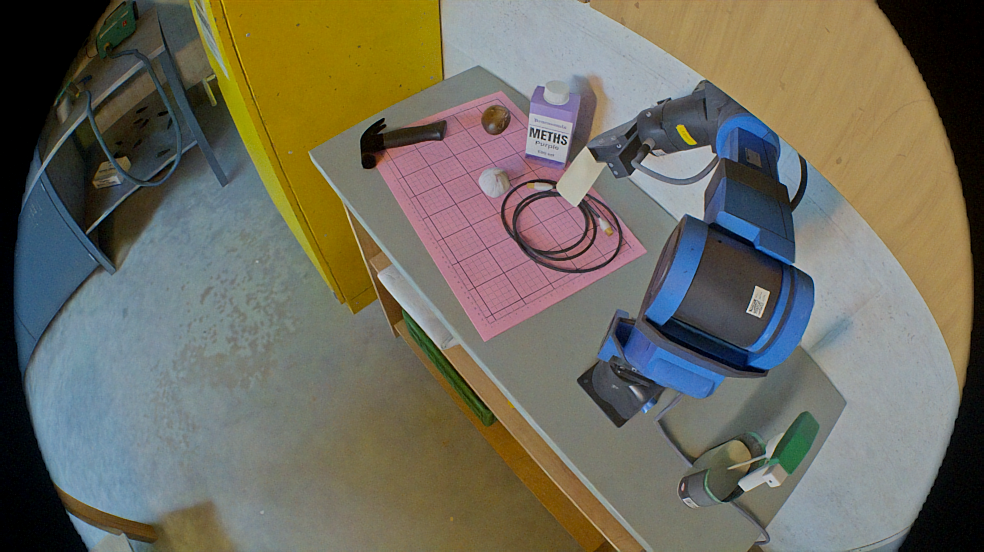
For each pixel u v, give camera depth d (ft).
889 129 0.548
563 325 2.265
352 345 5.328
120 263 5.784
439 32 3.296
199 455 4.587
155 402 4.833
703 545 1.764
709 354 0.927
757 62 0.734
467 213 2.545
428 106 2.972
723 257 0.800
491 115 2.740
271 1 2.195
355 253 4.688
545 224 2.522
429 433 4.889
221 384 5.022
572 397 2.100
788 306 0.767
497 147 2.782
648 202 2.634
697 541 1.775
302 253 5.894
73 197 4.845
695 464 1.881
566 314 2.292
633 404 1.886
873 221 0.691
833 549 2.660
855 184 0.692
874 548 2.081
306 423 4.875
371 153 2.674
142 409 4.768
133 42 4.238
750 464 1.728
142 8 4.755
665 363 0.984
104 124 5.862
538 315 2.287
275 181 3.629
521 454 4.498
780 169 1.805
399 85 3.468
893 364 1.663
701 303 0.816
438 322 3.542
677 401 1.939
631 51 2.107
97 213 4.975
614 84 2.353
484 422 4.473
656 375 0.997
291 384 5.077
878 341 1.717
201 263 5.801
